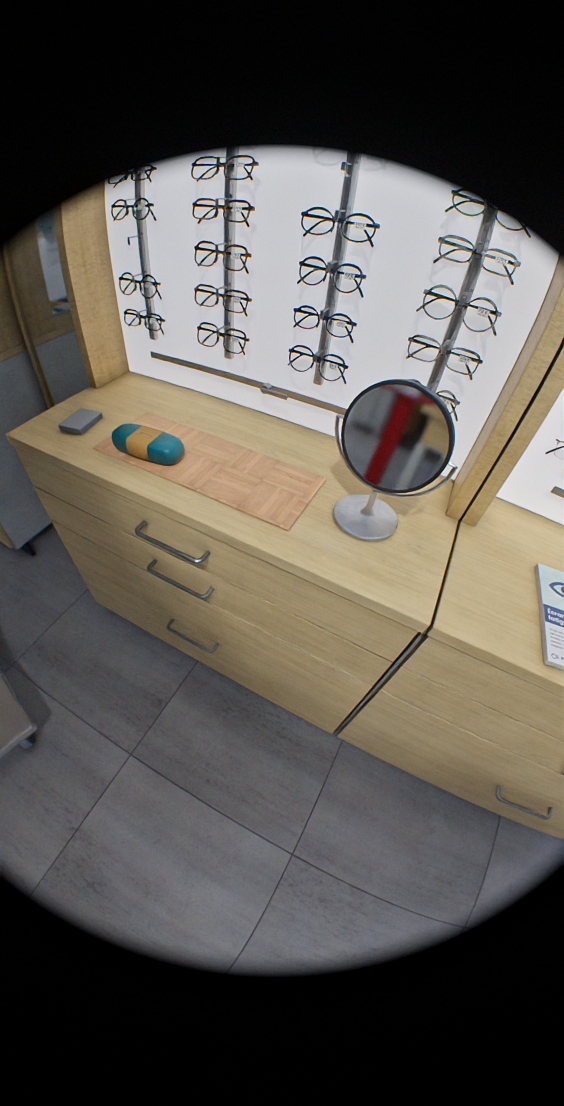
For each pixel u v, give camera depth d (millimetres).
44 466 812
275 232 608
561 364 453
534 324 523
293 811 1075
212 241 666
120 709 1229
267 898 919
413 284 574
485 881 951
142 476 723
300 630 765
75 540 1032
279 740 1210
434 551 653
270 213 586
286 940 847
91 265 751
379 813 1084
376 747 1035
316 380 764
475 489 651
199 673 1337
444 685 654
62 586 1524
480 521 717
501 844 1024
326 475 770
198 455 775
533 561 659
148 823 1019
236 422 875
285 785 1122
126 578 1039
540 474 688
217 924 864
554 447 641
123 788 1074
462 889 940
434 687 674
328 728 1108
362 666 746
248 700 1288
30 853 916
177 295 786
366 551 640
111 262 791
